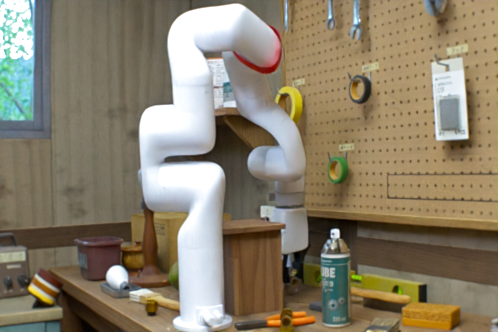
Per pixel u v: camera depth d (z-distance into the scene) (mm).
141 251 1837
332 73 1590
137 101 2243
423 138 1324
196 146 1217
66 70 2096
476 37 1187
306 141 1694
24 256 1862
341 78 1559
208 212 1220
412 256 1402
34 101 2061
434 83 1244
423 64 1317
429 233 1357
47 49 2059
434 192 1299
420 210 1380
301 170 1404
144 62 2260
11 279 1822
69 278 1829
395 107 1396
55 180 2071
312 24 1658
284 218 1486
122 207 2206
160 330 1225
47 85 2059
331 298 1204
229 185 2136
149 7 2272
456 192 1246
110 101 2186
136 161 2238
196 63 1197
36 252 2029
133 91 2235
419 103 1331
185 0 2355
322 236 1694
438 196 1289
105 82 2176
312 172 1673
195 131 1206
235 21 1170
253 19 1210
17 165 1998
